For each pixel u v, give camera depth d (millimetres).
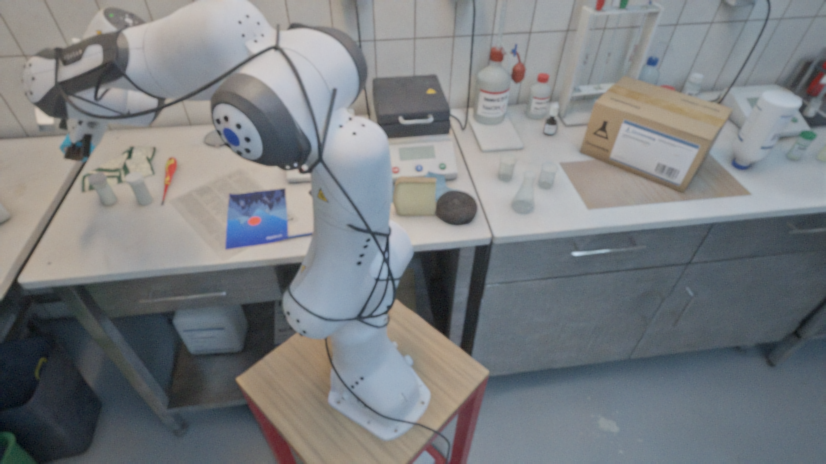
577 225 1187
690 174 1234
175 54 562
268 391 998
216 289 1178
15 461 1271
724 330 1705
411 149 1304
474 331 1504
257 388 1003
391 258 780
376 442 924
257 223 1180
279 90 504
